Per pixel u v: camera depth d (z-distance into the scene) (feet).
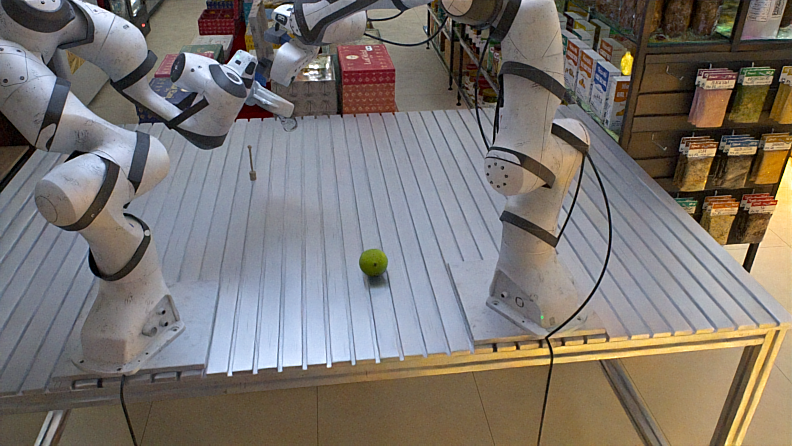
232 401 7.854
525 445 7.319
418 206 5.908
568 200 6.023
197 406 7.782
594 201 6.016
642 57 6.885
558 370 8.345
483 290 4.746
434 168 6.578
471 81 15.246
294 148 6.970
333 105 8.228
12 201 5.936
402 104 16.462
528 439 7.392
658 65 6.940
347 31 4.676
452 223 5.655
